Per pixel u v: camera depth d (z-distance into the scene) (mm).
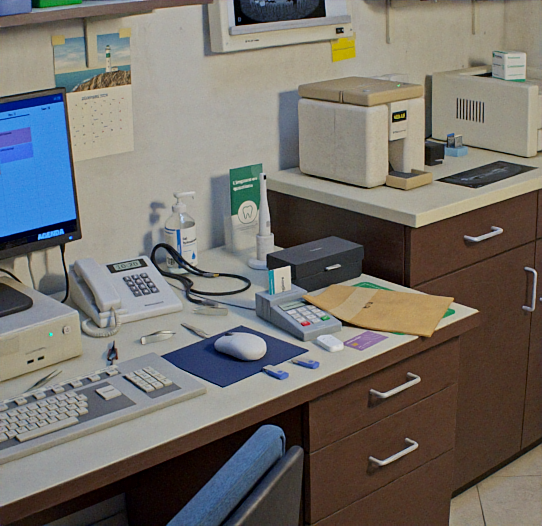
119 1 1896
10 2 1709
